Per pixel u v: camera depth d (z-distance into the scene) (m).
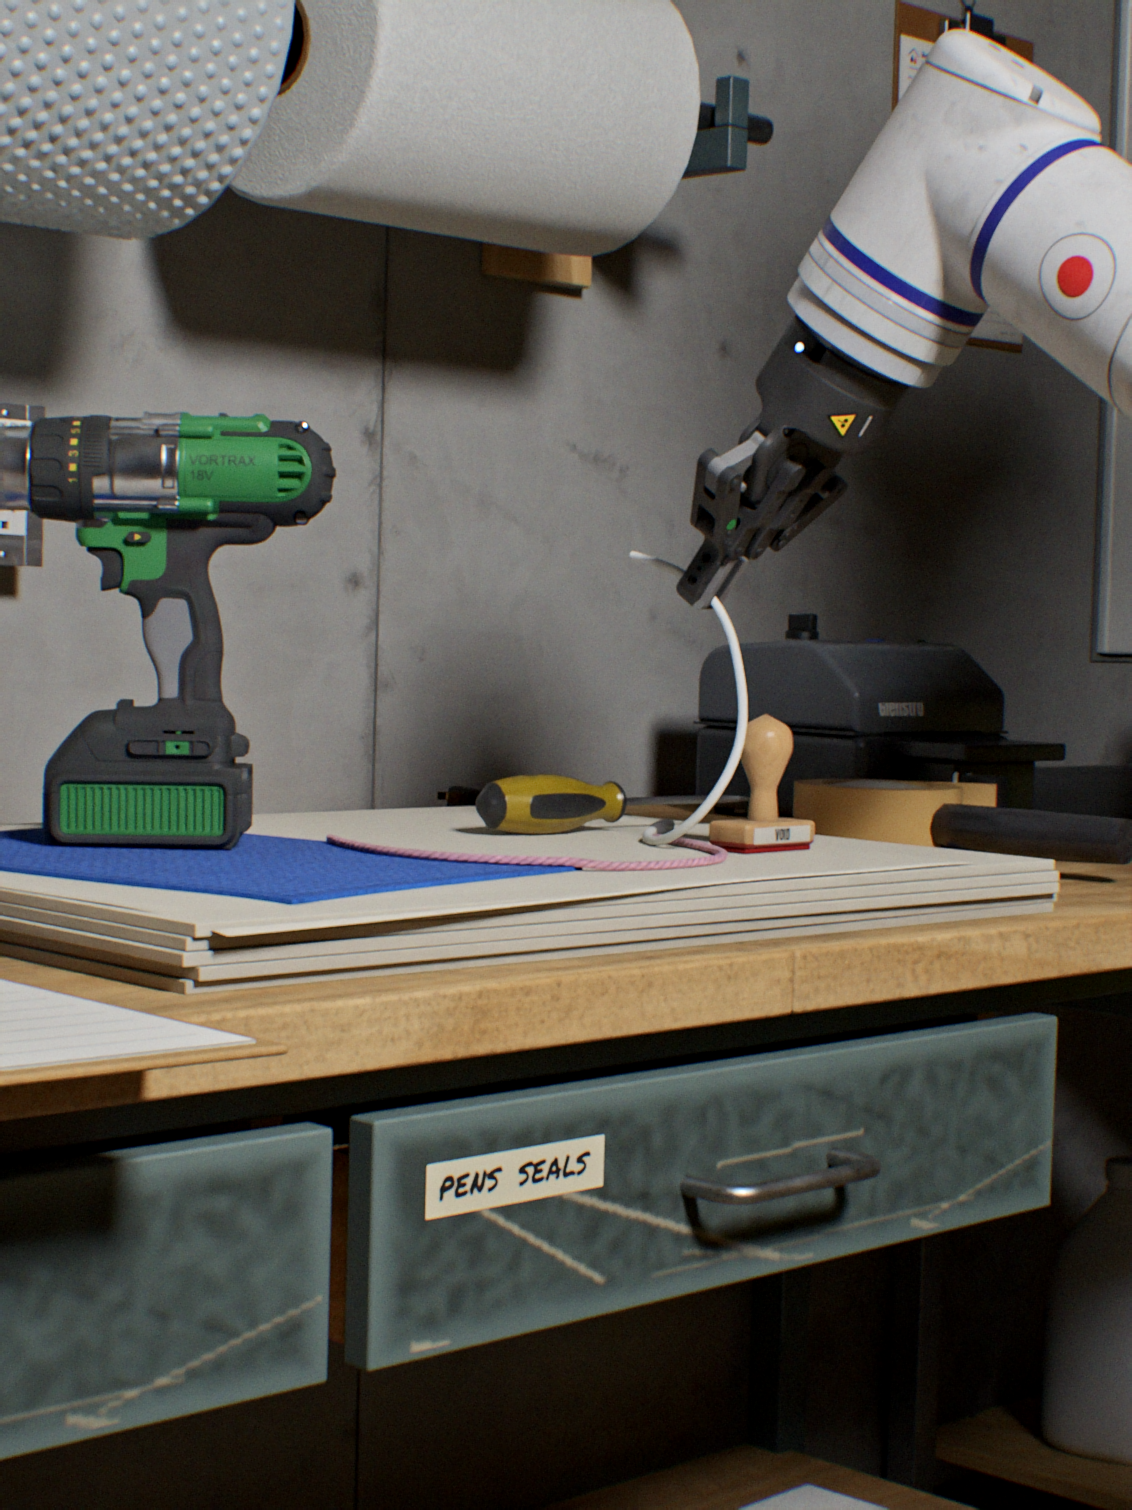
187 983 1.059
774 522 1.465
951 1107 1.384
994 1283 2.723
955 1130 1.388
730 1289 2.418
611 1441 2.313
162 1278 1.018
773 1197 1.226
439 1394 2.159
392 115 1.663
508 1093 1.166
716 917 1.271
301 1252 1.068
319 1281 1.076
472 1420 2.188
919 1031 1.381
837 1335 2.537
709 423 2.325
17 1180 0.967
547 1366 2.249
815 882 1.328
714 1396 2.411
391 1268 1.104
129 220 1.595
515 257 2.113
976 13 2.570
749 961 1.240
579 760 2.233
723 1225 1.257
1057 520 2.721
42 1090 0.958
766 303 2.371
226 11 1.506
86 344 1.850
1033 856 1.670
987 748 2.000
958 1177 1.393
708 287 2.314
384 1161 1.097
